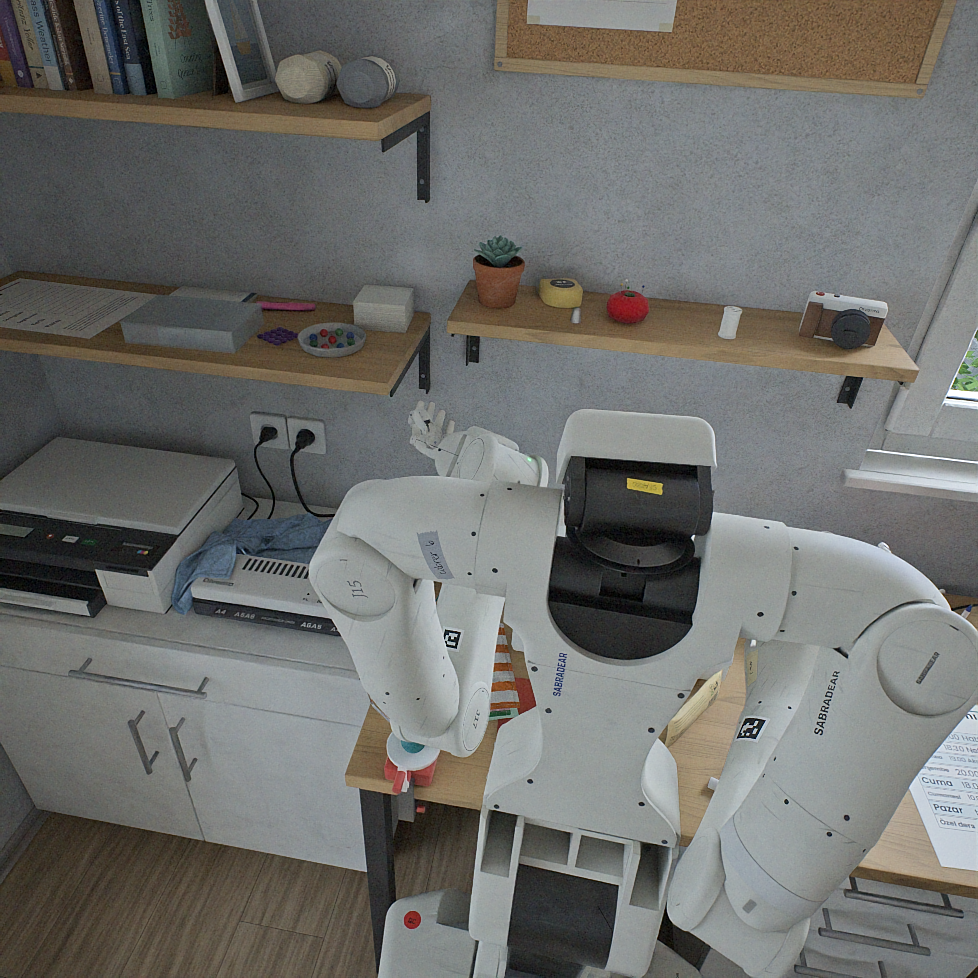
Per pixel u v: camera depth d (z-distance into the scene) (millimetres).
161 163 1272
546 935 769
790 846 556
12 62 994
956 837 1024
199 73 1038
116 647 1295
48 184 1328
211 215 1310
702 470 593
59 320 1239
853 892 1035
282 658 1269
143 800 1589
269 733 1367
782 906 565
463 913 1293
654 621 603
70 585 1376
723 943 596
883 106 1053
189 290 1365
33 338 1178
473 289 1256
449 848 1732
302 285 1357
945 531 1427
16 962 1495
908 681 551
